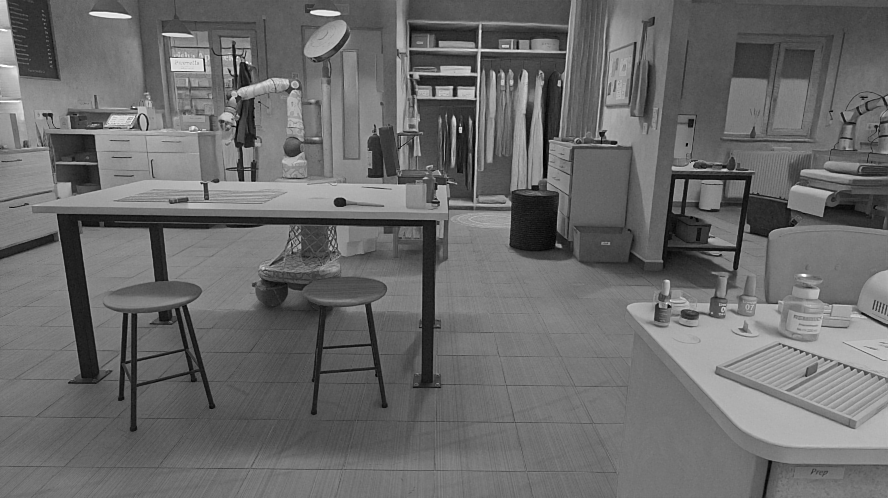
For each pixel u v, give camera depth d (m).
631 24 4.658
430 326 2.345
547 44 6.419
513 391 2.362
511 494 1.721
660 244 4.220
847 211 7.277
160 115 5.629
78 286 2.285
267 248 4.718
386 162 4.313
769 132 7.285
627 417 1.180
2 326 2.944
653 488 1.033
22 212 4.366
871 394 0.769
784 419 0.719
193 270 4.031
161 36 6.902
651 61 4.200
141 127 5.304
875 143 6.956
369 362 2.607
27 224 4.421
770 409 0.743
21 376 2.406
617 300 3.560
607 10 5.343
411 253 4.647
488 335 2.954
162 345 2.748
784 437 0.678
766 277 1.674
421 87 6.485
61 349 2.683
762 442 0.676
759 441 0.678
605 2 5.263
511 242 4.917
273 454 1.897
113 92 6.252
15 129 4.302
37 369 2.472
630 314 1.099
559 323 3.146
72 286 2.285
